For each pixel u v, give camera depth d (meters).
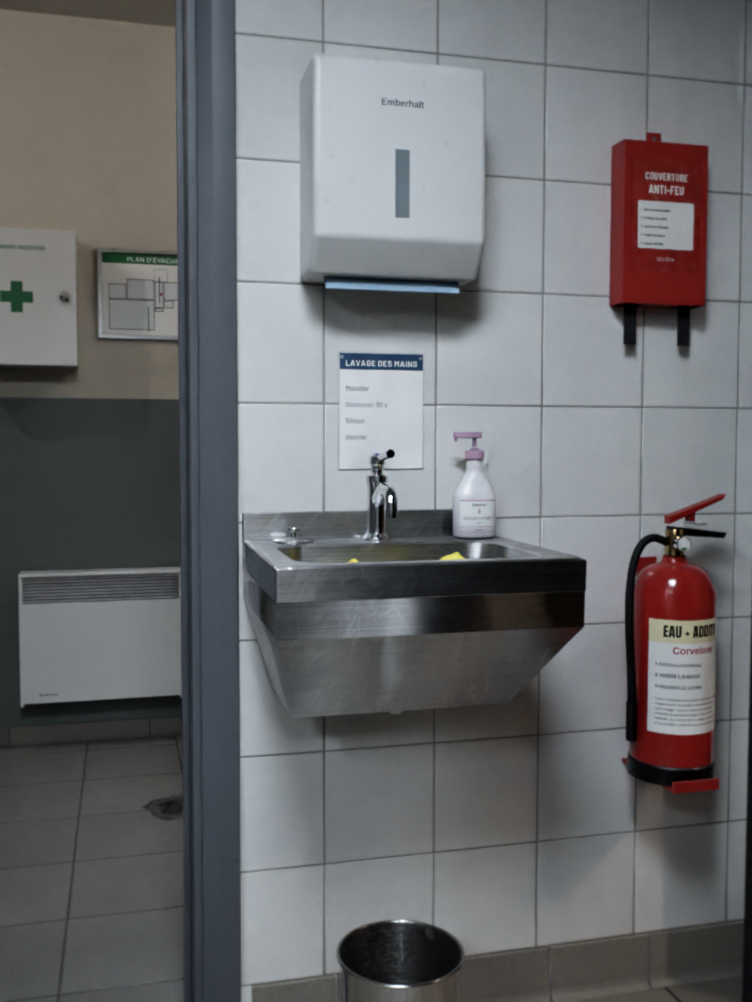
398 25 1.676
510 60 1.729
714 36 1.821
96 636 3.308
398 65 1.548
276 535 1.658
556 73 1.749
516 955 1.817
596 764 1.844
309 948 1.727
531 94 1.740
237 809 1.665
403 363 1.706
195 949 1.676
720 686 1.900
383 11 1.668
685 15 1.804
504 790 1.801
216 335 1.613
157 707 3.474
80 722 3.409
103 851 2.502
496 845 1.805
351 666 1.385
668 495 1.850
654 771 1.712
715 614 1.717
